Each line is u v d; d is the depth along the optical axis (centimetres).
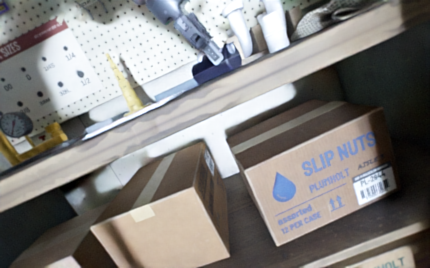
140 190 53.3
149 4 37.1
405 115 54.4
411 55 46.2
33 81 69.6
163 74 70.7
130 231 46.0
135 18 66.0
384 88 57.2
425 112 48.8
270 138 48.7
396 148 57.0
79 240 51.2
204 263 48.0
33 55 67.6
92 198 84.2
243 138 56.5
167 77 73.1
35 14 64.6
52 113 72.7
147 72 70.3
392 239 37.9
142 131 26.8
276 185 41.1
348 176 42.4
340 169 41.9
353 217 43.5
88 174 81.4
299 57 25.2
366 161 42.1
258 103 76.7
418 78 46.9
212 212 47.9
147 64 69.7
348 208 44.3
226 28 67.8
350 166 41.9
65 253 48.2
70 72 69.3
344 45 25.0
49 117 73.0
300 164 40.7
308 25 39.5
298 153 40.1
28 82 69.7
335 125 40.9
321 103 55.7
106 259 55.3
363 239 38.5
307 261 39.2
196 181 46.1
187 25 35.4
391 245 44.8
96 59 68.7
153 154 80.3
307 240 43.1
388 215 40.7
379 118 40.2
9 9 62.8
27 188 28.2
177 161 62.3
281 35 41.2
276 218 43.0
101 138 26.8
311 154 40.4
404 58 48.1
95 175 81.6
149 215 44.6
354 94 70.4
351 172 42.3
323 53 25.2
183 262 48.1
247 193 67.1
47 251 53.2
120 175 82.0
